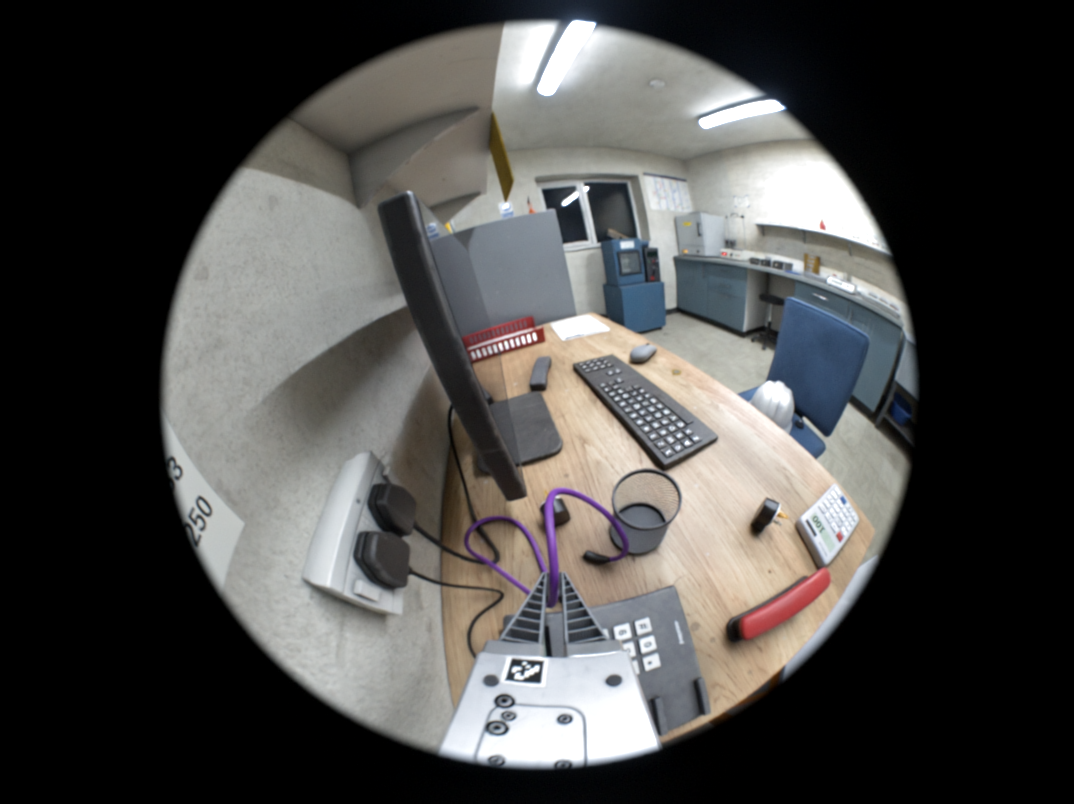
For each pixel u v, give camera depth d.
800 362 0.528
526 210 2.042
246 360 0.084
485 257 0.988
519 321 1.143
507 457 0.226
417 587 0.207
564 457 0.431
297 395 0.145
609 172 1.885
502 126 1.079
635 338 0.810
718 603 0.147
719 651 0.092
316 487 0.139
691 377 0.538
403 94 0.095
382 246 0.381
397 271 0.123
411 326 0.499
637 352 0.645
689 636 0.121
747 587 0.144
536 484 0.392
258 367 0.098
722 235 1.976
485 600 0.230
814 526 0.134
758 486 0.252
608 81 0.491
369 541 0.124
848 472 0.473
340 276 0.234
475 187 0.670
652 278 2.284
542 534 0.309
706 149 1.253
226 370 0.062
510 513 0.351
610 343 0.816
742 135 0.646
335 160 0.153
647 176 1.929
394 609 0.115
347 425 0.215
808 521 0.146
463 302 0.224
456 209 0.759
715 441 0.358
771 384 0.584
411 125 0.190
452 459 0.489
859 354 0.235
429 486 0.370
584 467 0.400
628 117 0.965
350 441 0.213
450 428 0.369
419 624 0.164
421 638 0.149
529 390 0.664
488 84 0.135
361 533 0.129
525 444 0.466
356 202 0.253
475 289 0.434
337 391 0.211
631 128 1.166
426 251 0.123
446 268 0.171
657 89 0.468
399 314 0.440
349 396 0.232
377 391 0.302
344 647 0.061
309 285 0.169
